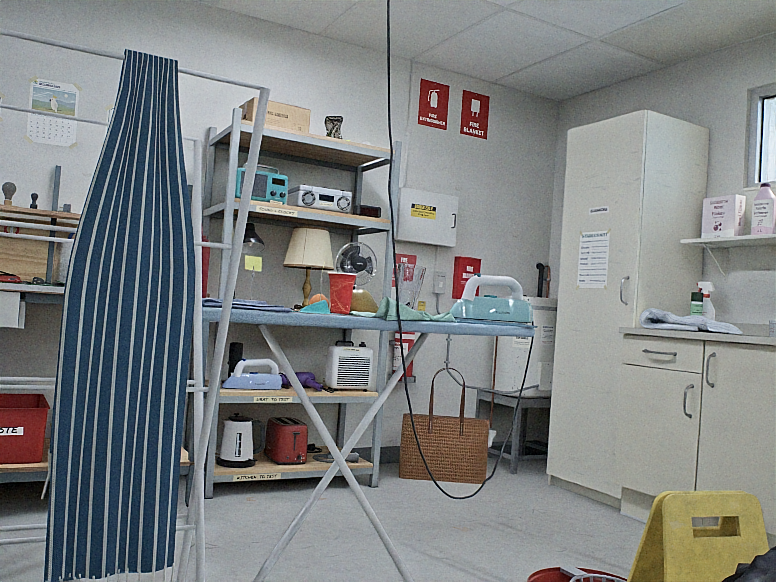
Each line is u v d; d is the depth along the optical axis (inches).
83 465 32.09
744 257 133.16
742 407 106.54
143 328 33.14
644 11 126.86
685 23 130.42
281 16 141.22
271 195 127.99
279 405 146.31
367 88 155.76
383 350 137.15
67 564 31.76
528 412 179.48
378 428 136.76
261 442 130.07
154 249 33.42
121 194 32.75
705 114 143.24
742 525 47.90
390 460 159.02
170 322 33.68
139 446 33.31
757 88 134.41
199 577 40.11
